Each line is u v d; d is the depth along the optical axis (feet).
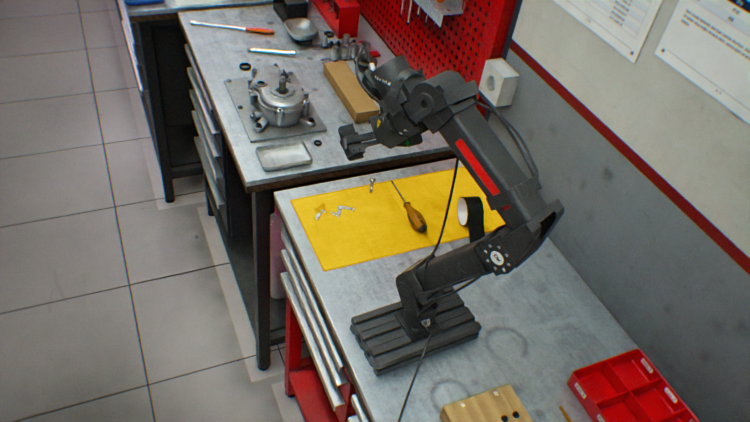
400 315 4.062
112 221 8.482
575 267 4.774
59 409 6.487
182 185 9.154
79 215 8.493
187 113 8.180
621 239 4.260
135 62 7.553
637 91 3.880
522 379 3.990
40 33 11.745
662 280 3.990
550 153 4.787
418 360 3.996
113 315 7.394
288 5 6.669
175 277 7.910
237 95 5.770
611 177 4.234
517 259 2.964
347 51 6.413
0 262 7.766
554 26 4.465
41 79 10.677
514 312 4.384
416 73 3.118
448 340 4.003
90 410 6.511
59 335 7.115
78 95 10.464
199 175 9.353
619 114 4.056
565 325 4.351
